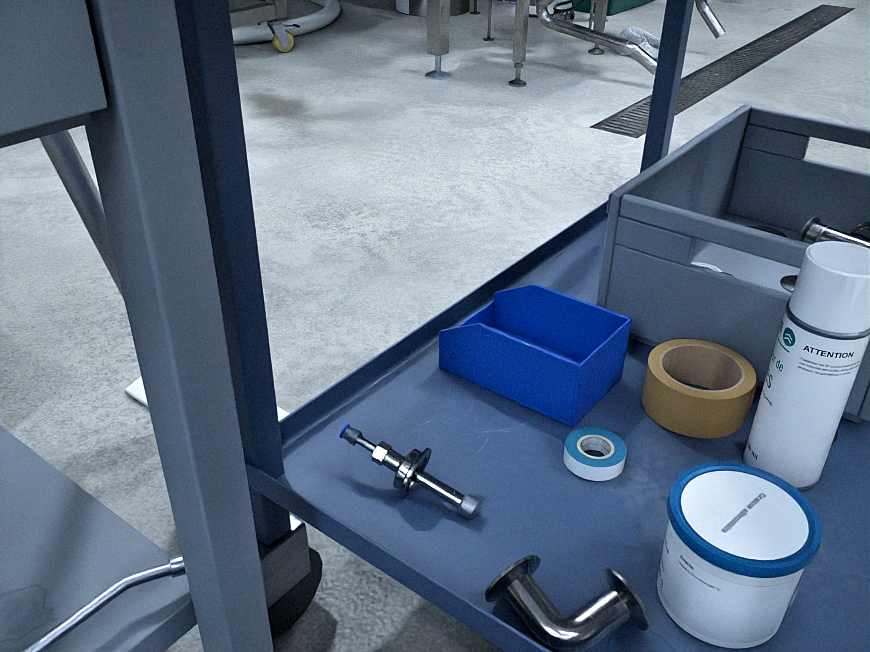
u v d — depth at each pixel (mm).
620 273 884
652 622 601
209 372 491
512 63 2707
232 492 547
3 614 604
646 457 755
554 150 2015
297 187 1799
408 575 616
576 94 2418
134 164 402
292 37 2771
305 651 808
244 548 578
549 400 791
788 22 3297
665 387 771
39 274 1451
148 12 380
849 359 643
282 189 1788
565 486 721
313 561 823
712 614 567
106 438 1077
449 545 662
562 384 771
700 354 830
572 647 564
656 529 679
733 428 780
